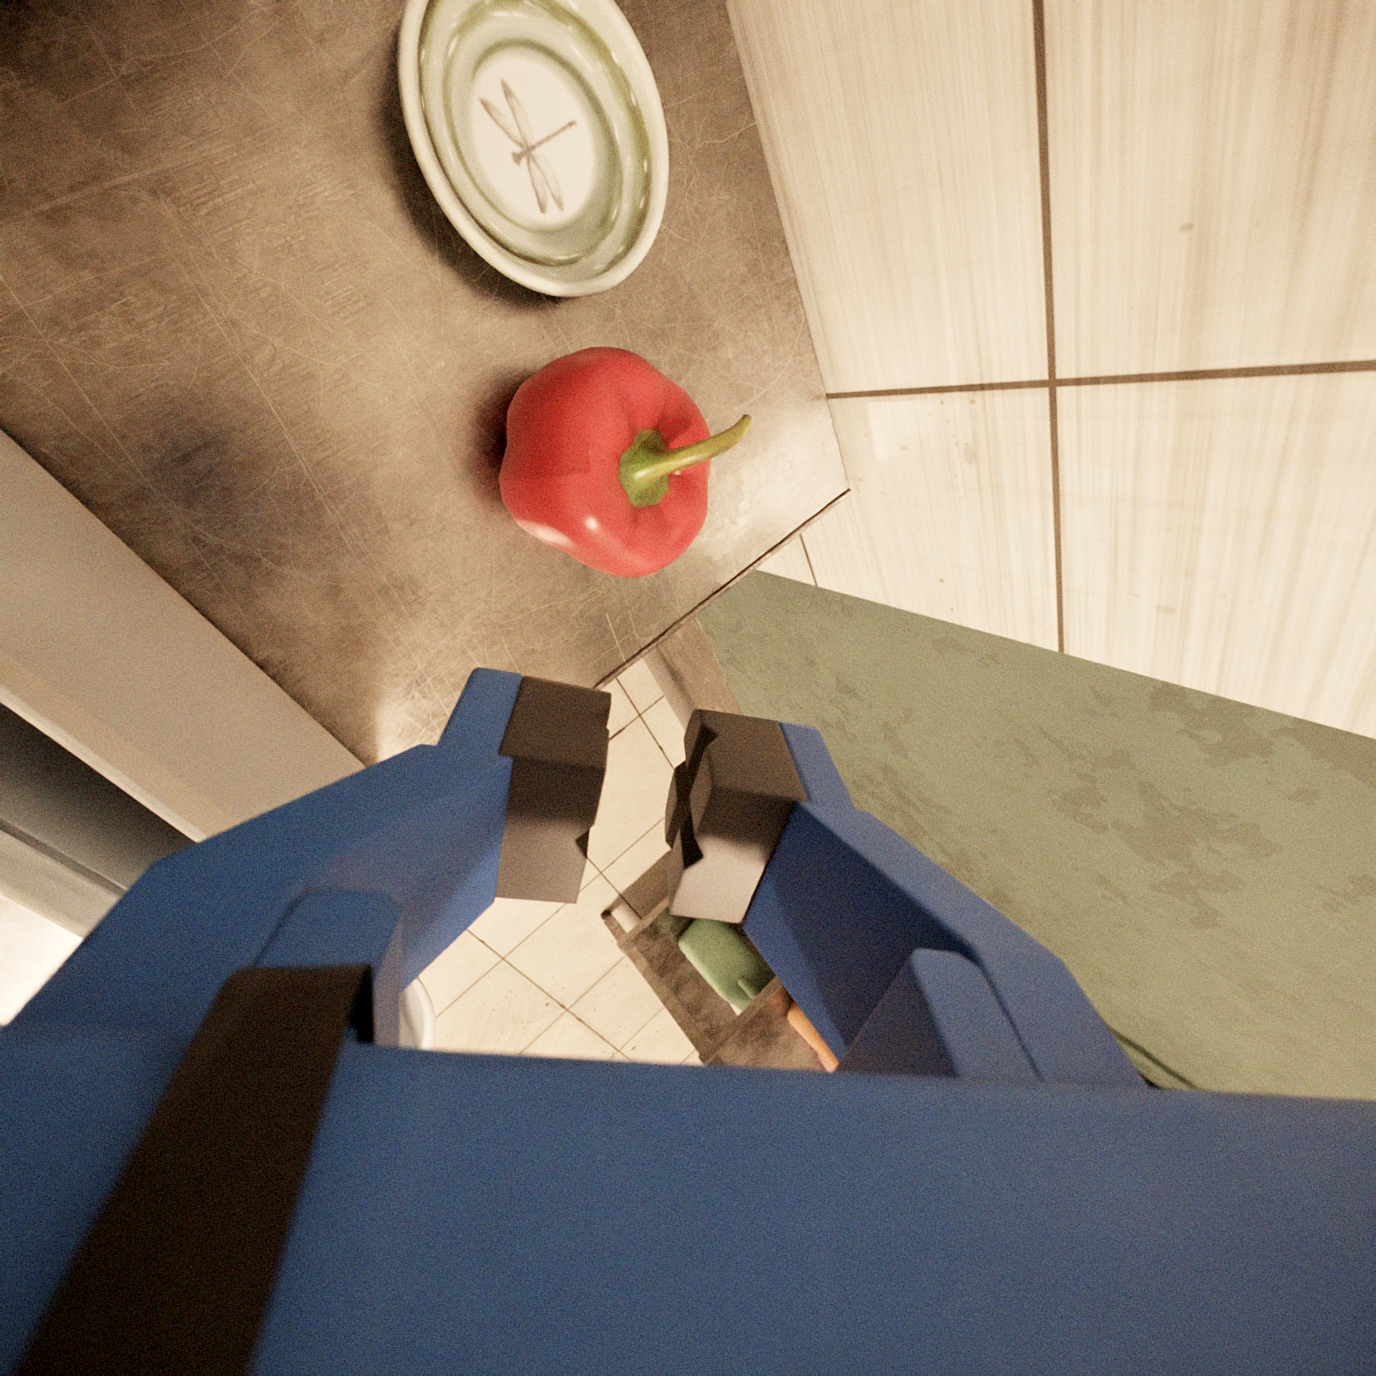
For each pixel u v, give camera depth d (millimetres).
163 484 207
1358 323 182
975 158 229
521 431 227
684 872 62
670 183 261
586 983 1659
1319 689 257
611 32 215
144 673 162
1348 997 495
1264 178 178
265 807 173
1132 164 197
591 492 217
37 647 132
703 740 66
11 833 127
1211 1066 722
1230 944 562
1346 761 376
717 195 273
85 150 173
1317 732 378
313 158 199
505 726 56
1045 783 619
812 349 328
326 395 223
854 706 827
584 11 210
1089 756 546
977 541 346
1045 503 298
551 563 291
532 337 253
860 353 324
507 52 209
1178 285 208
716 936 1526
